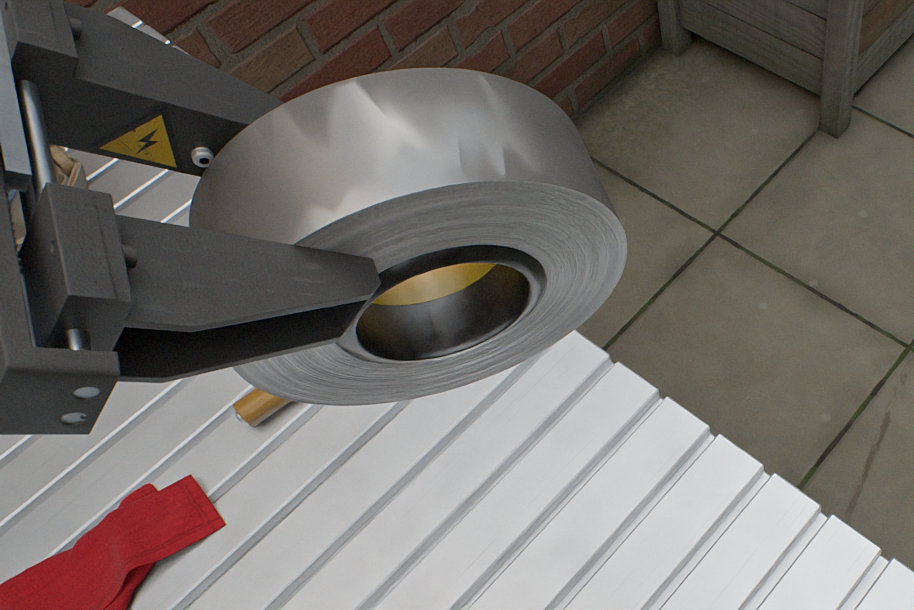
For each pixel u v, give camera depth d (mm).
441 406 647
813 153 1782
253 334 246
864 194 1723
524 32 1603
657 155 1797
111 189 768
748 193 1737
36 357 178
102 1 1029
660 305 1613
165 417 652
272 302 230
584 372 657
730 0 1725
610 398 645
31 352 178
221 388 663
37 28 222
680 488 607
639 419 649
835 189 1733
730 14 1755
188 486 615
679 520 596
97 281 191
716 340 1571
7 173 201
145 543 589
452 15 1451
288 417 648
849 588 568
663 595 583
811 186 1739
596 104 1877
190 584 588
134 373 215
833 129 1783
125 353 216
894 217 1692
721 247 1673
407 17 1382
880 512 1399
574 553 587
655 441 626
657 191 1749
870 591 567
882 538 1377
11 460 649
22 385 178
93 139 245
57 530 611
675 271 1650
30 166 205
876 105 1841
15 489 628
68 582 588
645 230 1701
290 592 592
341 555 594
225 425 647
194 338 232
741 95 1872
